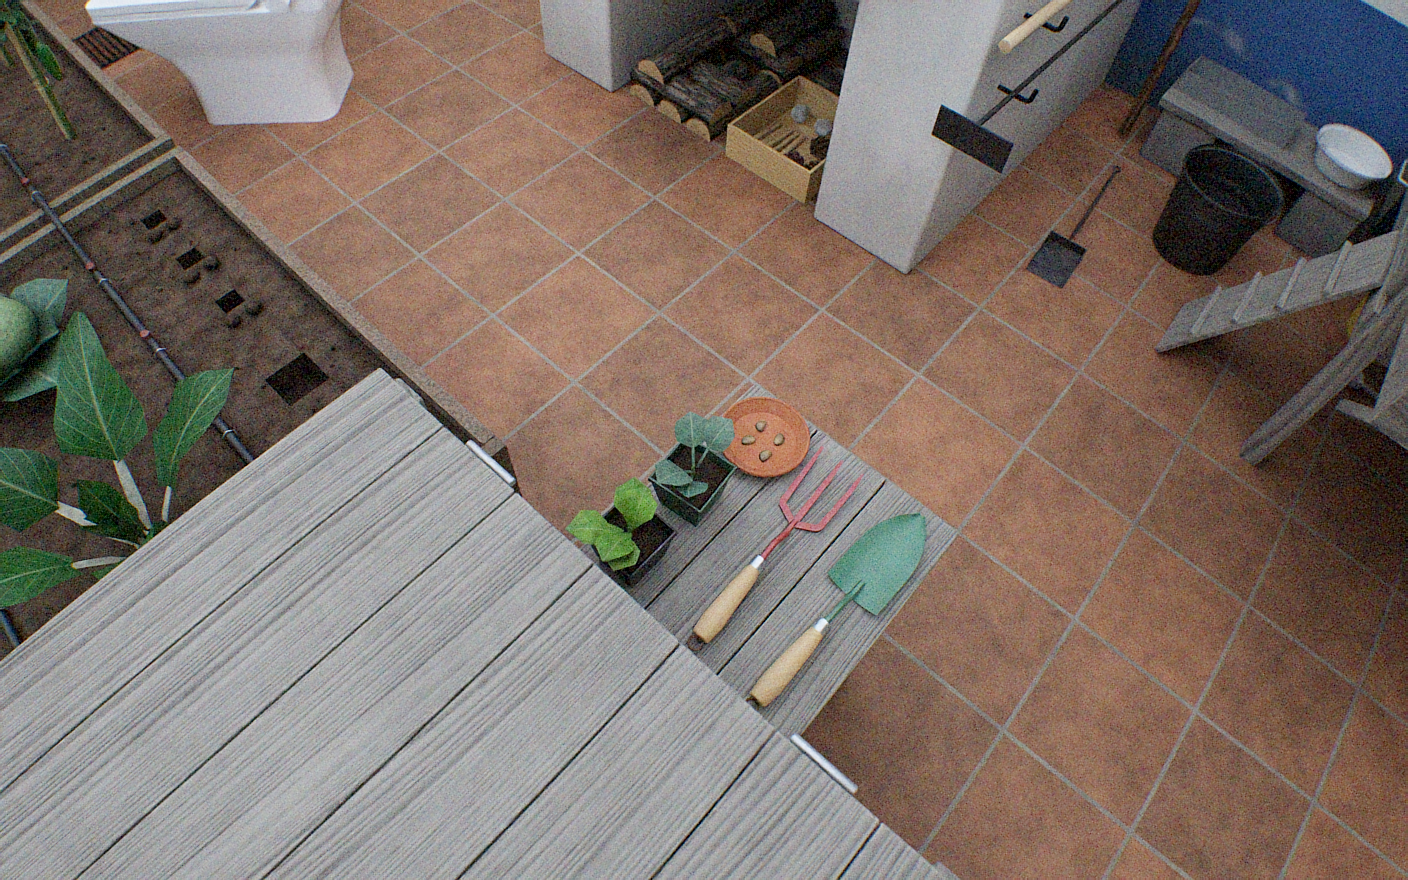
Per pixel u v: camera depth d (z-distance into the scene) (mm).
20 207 1651
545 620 745
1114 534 1771
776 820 661
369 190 2266
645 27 2463
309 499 801
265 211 2211
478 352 1973
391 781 664
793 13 2554
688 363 1979
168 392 1406
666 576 1027
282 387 1472
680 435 1000
